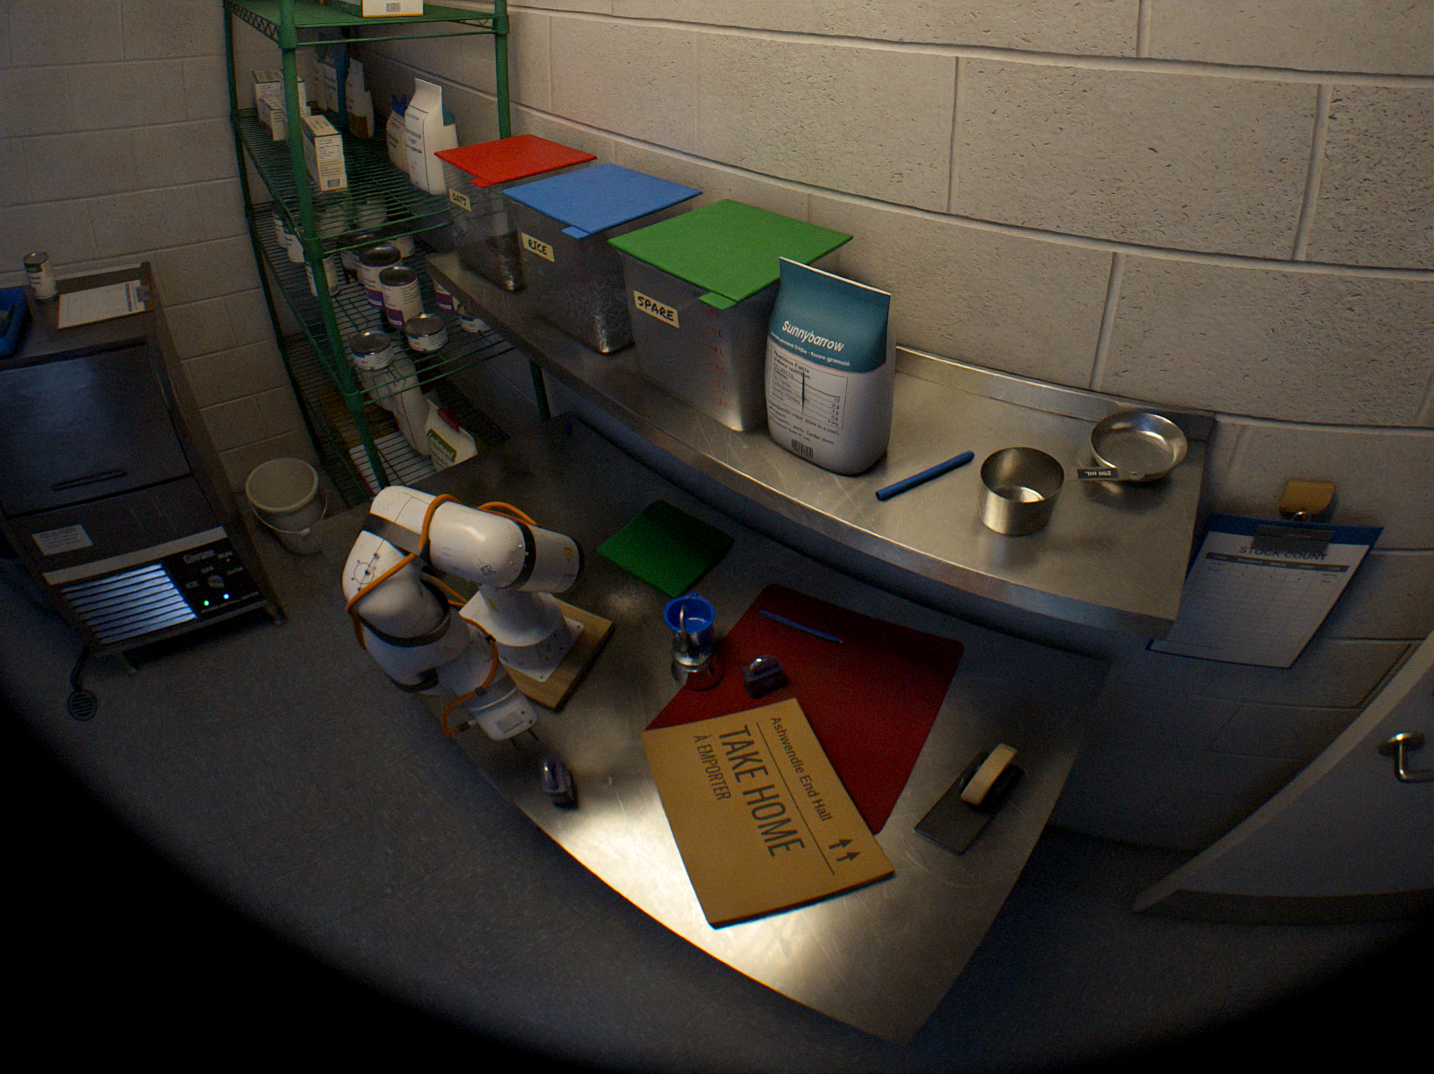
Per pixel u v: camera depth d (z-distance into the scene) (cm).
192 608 54.5
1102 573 39.1
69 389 55.2
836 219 81.2
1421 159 45.8
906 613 71.3
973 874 24.7
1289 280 52.7
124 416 64.6
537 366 117.8
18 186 74.2
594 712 46.8
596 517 87.6
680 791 35.1
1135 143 61.9
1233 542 50.1
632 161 101.8
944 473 55.5
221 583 64.8
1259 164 55.1
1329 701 38.4
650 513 89.7
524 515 58.0
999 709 51.1
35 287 65.9
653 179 93.2
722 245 71.2
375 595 31.8
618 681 53.3
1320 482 47.7
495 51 114.8
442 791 49.5
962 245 72.2
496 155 97.3
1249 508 52.0
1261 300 54.2
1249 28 55.7
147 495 58.9
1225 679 48.4
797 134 84.0
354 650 80.6
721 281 62.0
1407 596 37.5
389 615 31.4
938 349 73.9
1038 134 67.5
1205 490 55.2
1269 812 26.1
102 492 48.8
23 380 45.0
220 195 136.5
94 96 100.9
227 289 133.6
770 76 86.0
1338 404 48.2
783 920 18.7
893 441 61.2
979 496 48.6
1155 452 54.1
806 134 83.2
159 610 46.1
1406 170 46.7
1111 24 63.2
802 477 54.9
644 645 61.0
